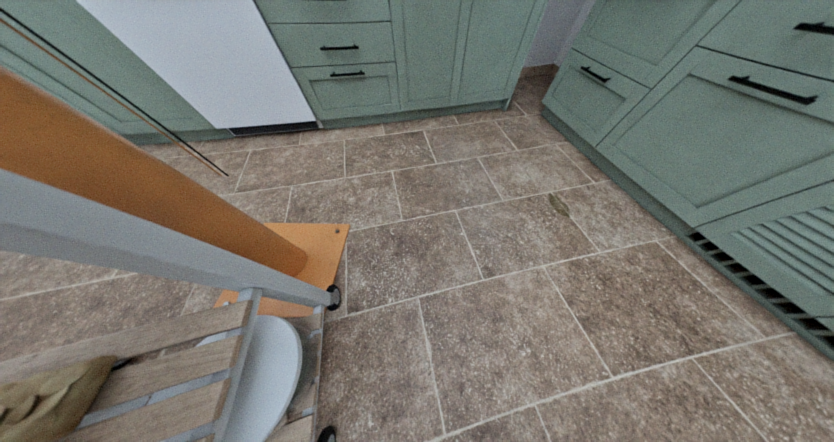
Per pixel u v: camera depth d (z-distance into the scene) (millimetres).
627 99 989
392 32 1045
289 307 753
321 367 665
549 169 1215
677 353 709
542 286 819
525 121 1512
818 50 612
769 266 734
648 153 957
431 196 1084
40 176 312
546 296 797
